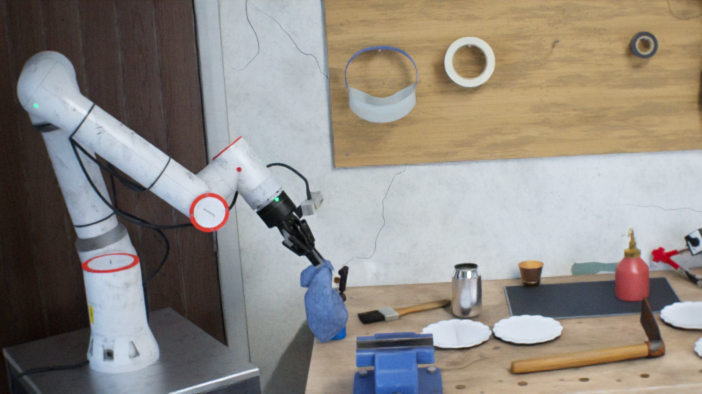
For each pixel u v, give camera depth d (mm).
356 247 2777
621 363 2258
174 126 2715
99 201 2372
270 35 2648
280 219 2402
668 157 2696
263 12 2634
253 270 2801
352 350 2417
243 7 2633
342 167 2726
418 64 2638
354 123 2680
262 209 2403
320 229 2768
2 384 2912
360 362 2089
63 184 2354
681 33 2599
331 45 2633
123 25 2654
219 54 2650
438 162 2716
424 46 2627
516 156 2689
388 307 2609
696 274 2717
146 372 2286
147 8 2642
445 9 2603
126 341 2291
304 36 2646
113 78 2688
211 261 2802
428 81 2648
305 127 2703
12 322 2864
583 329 2443
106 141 2206
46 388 2228
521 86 2645
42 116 2189
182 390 2197
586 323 2474
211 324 2846
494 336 2441
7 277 2831
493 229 2756
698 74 2623
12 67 2691
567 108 2655
